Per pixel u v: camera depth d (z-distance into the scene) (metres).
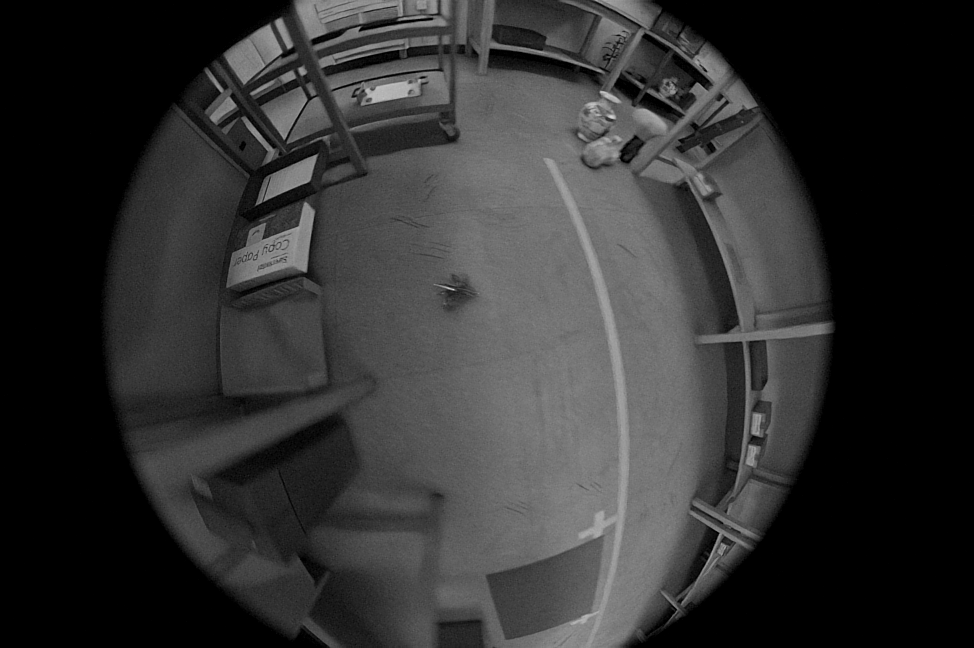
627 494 0.560
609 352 0.650
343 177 0.700
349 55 0.756
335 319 0.607
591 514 0.542
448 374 0.606
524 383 0.615
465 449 0.571
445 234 0.677
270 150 0.587
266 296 0.360
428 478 0.546
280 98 0.854
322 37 0.245
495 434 0.584
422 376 0.600
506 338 0.634
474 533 0.515
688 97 0.809
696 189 0.626
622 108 1.040
